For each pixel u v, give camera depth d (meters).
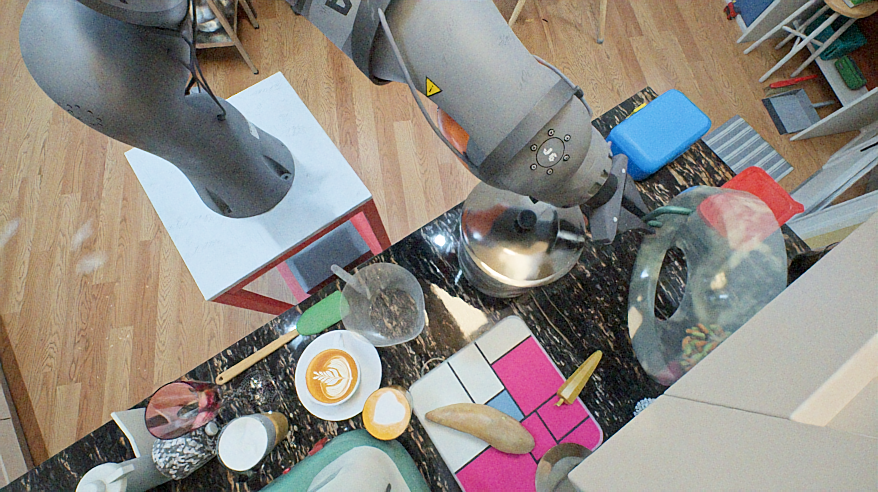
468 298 0.668
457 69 0.265
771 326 0.160
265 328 0.643
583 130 0.304
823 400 0.109
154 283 1.568
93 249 1.605
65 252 1.598
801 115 1.916
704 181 0.753
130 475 0.474
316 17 0.273
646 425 0.152
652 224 0.482
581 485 0.143
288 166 0.826
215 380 0.616
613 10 2.101
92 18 0.423
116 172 1.717
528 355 0.639
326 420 0.602
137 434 0.547
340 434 0.597
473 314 0.660
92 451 0.580
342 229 1.400
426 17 0.253
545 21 2.061
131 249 1.610
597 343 0.651
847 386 0.111
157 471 0.516
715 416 0.129
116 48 0.438
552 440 0.600
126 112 0.475
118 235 1.627
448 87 0.274
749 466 0.101
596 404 0.621
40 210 1.651
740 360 0.151
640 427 0.153
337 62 1.939
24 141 1.751
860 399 0.107
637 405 0.622
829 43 1.787
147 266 1.589
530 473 0.585
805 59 2.033
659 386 0.632
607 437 0.606
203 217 0.811
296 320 0.648
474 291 0.672
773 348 0.144
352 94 1.882
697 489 0.105
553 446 0.588
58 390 1.435
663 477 0.118
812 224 1.216
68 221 1.639
